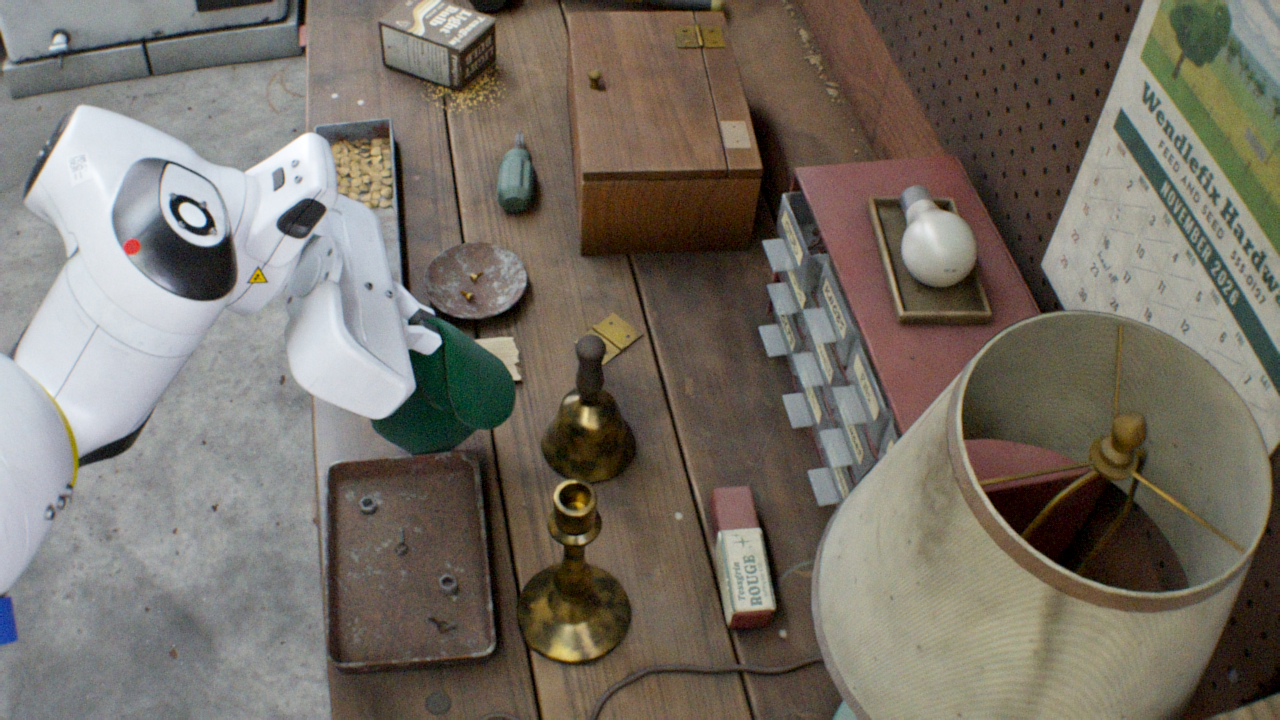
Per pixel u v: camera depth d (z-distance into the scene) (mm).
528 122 1313
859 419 997
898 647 594
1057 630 521
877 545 612
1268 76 620
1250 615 697
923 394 859
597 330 1122
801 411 1079
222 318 2246
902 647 592
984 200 1027
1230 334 695
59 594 1841
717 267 1187
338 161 1247
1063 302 906
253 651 1813
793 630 939
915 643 583
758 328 1140
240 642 1821
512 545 977
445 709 877
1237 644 712
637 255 1192
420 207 1219
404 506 988
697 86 1192
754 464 1040
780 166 1290
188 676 1774
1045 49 882
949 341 893
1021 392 693
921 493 575
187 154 718
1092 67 819
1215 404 597
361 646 904
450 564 956
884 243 939
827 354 1040
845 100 1372
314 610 1869
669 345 1120
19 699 1710
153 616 1835
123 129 686
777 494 1021
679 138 1139
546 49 1401
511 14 1445
